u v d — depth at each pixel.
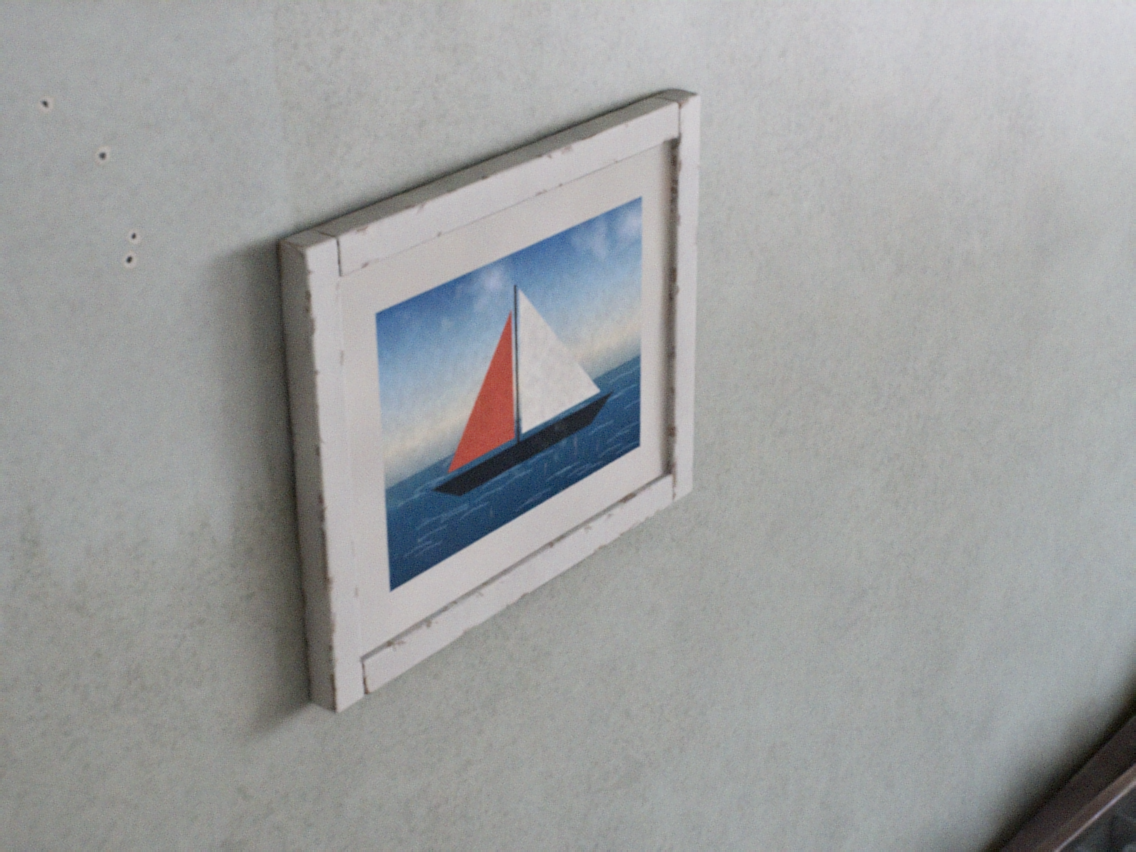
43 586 0.858
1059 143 1.532
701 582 1.286
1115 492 1.809
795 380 1.314
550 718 1.188
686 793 1.340
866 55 1.277
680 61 1.122
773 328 1.275
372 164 0.948
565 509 1.120
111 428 0.864
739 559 1.316
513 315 1.038
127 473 0.878
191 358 0.890
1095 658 1.876
